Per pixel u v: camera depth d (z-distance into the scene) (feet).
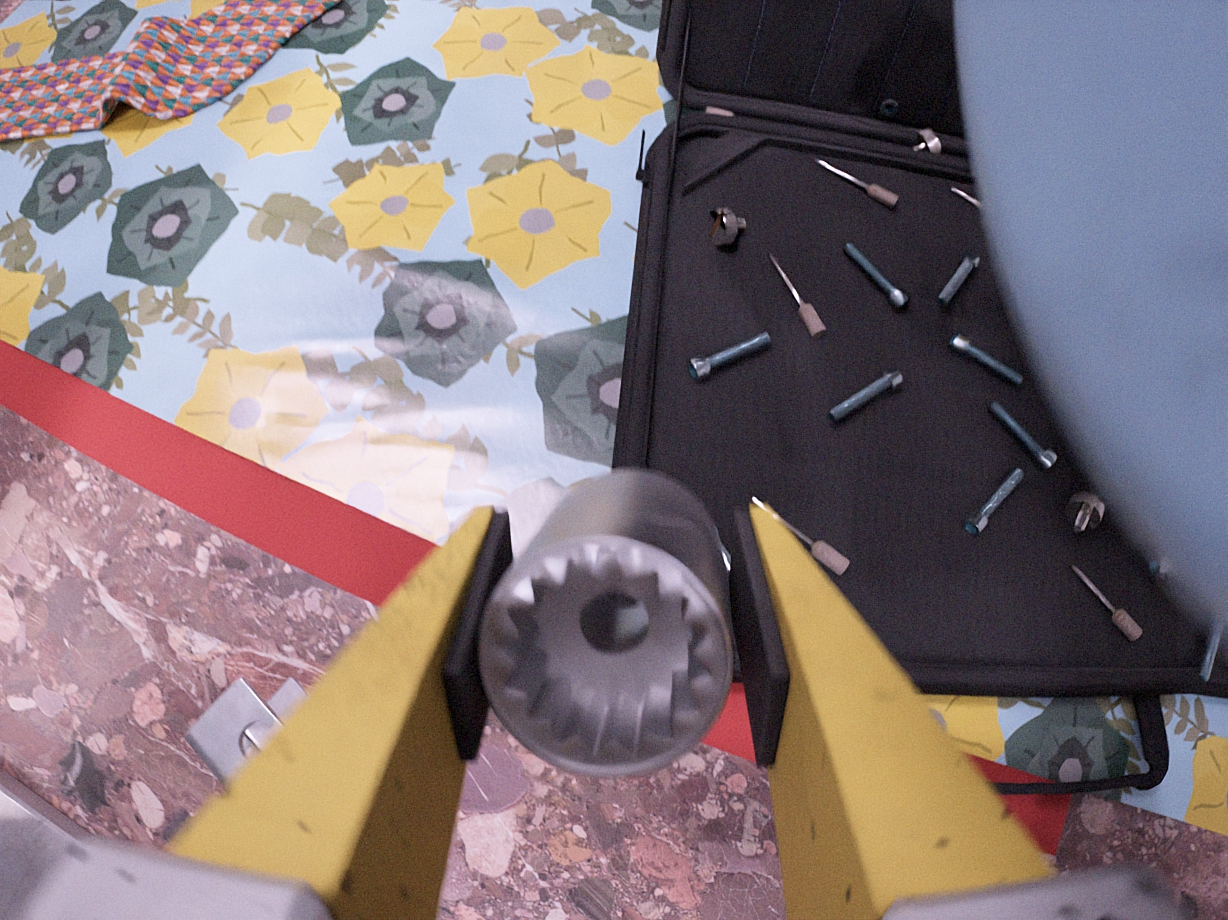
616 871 0.766
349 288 1.006
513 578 0.242
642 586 0.281
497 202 1.068
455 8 1.226
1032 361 0.978
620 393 0.929
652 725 0.251
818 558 0.856
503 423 0.945
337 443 0.925
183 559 0.863
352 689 0.197
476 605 0.256
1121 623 0.834
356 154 1.093
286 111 1.123
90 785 0.753
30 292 0.984
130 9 1.225
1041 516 0.897
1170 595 0.867
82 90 1.124
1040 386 0.965
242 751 0.655
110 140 1.093
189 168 1.072
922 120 1.104
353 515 0.896
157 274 1.003
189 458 0.909
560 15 1.227
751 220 1.033
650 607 0.282
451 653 0.232
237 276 1.006
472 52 1.183
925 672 0.793
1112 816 0.794
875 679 0.197
